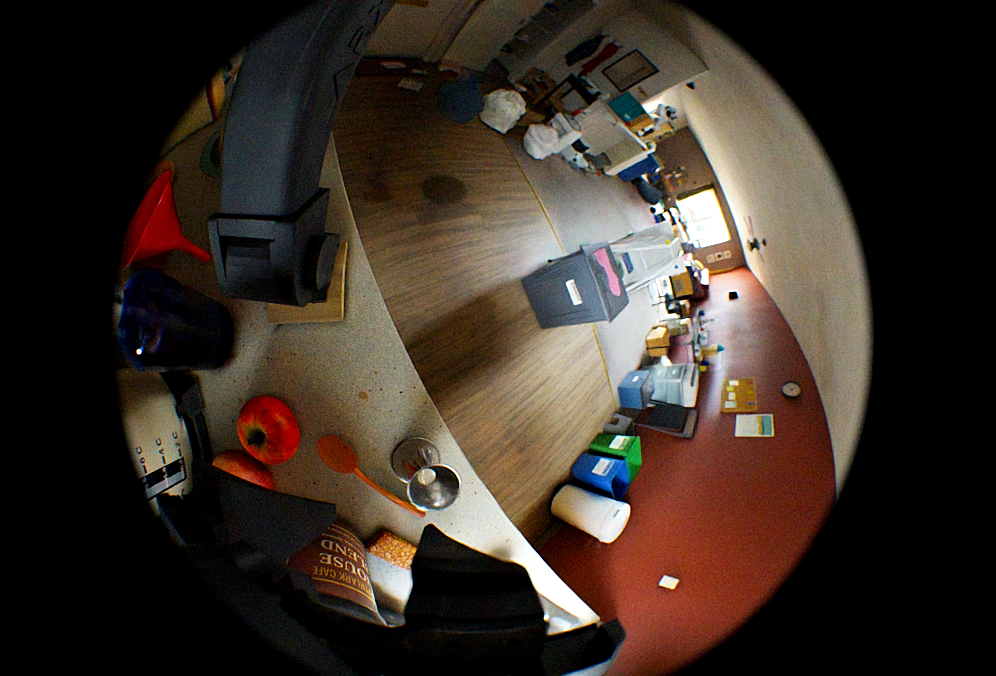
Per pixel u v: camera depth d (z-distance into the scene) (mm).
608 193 2790
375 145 1062
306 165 64
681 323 3209
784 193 628
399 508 220
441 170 1320
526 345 1541
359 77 920
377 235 1076
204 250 108
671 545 802
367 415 221
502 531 290
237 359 142
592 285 1148
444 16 667
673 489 1221
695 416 1716
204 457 81
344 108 902
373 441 220
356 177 1004
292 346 183
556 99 1947
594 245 1163
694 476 1184
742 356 1865
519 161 1767
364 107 990
